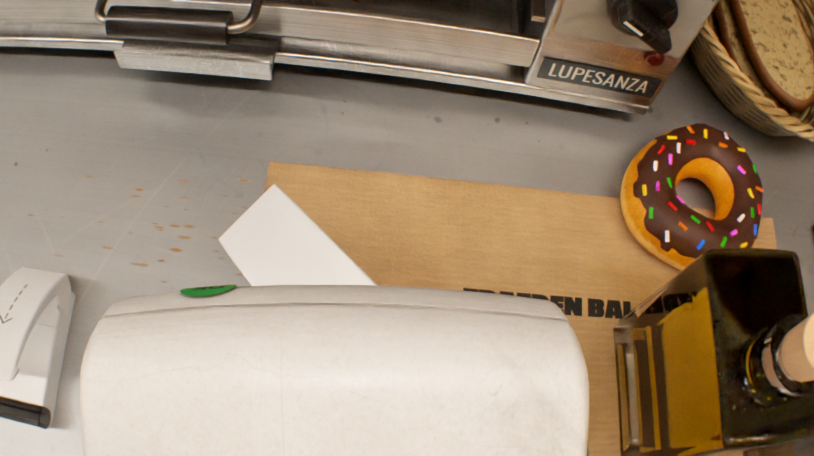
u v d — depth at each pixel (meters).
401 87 0.450
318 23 0.386
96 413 0.077
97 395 0.077
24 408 0.334
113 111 0.429
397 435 0.078
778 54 0.451
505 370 0.080
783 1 0.475
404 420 0.078
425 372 0.079
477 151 0.436
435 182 0.421
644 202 0.389
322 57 0.419
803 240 0.432
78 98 0.431
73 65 0.441
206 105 0.435
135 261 0.393
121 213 0.404
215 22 0.339
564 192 0.425
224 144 0.426
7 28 0.415
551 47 0.383
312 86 0.445
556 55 0.389
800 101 0.437
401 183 0.419
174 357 0.078
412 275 0.398
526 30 0.427
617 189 0.434
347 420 0.078
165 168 0.417
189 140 0.425
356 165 0.426
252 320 0.081
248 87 0.442
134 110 0.430
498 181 0.429
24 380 0.343
